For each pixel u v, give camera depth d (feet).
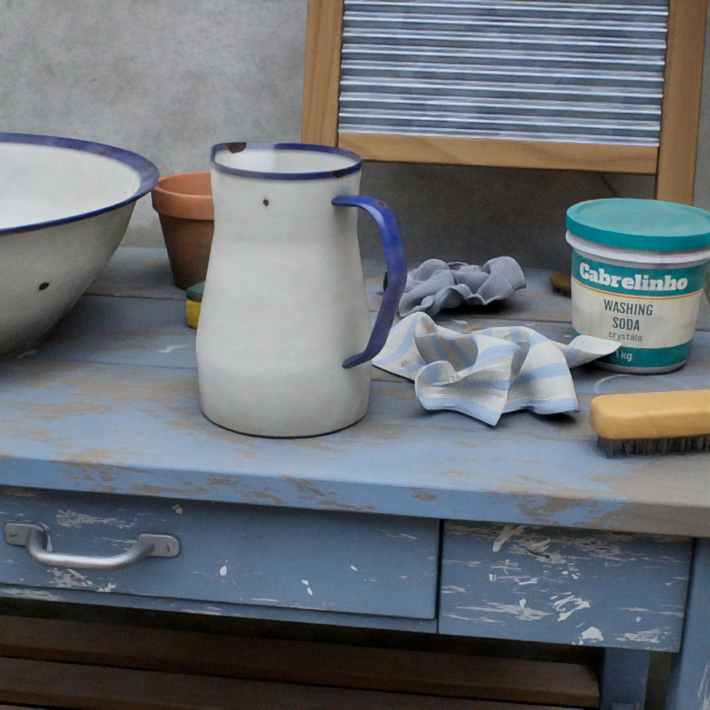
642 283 3.131
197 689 4.352
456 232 4.225
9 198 3.822
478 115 3.732
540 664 4.540
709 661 2.764
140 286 3.845
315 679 4.481
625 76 3.664
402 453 2.763
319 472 2.664
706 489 2.630
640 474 2.691
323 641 4.801
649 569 2.737
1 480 2.735
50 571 2.889
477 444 2.816
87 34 4.148
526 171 4.131
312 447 2.781
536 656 4.715
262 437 2.825
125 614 4.863
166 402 3.000
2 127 4.285
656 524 2.593
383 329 2.718
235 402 2.810
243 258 2.734
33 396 3.015
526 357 2.918
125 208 3.196
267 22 4.070
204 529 2.807
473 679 4.445
